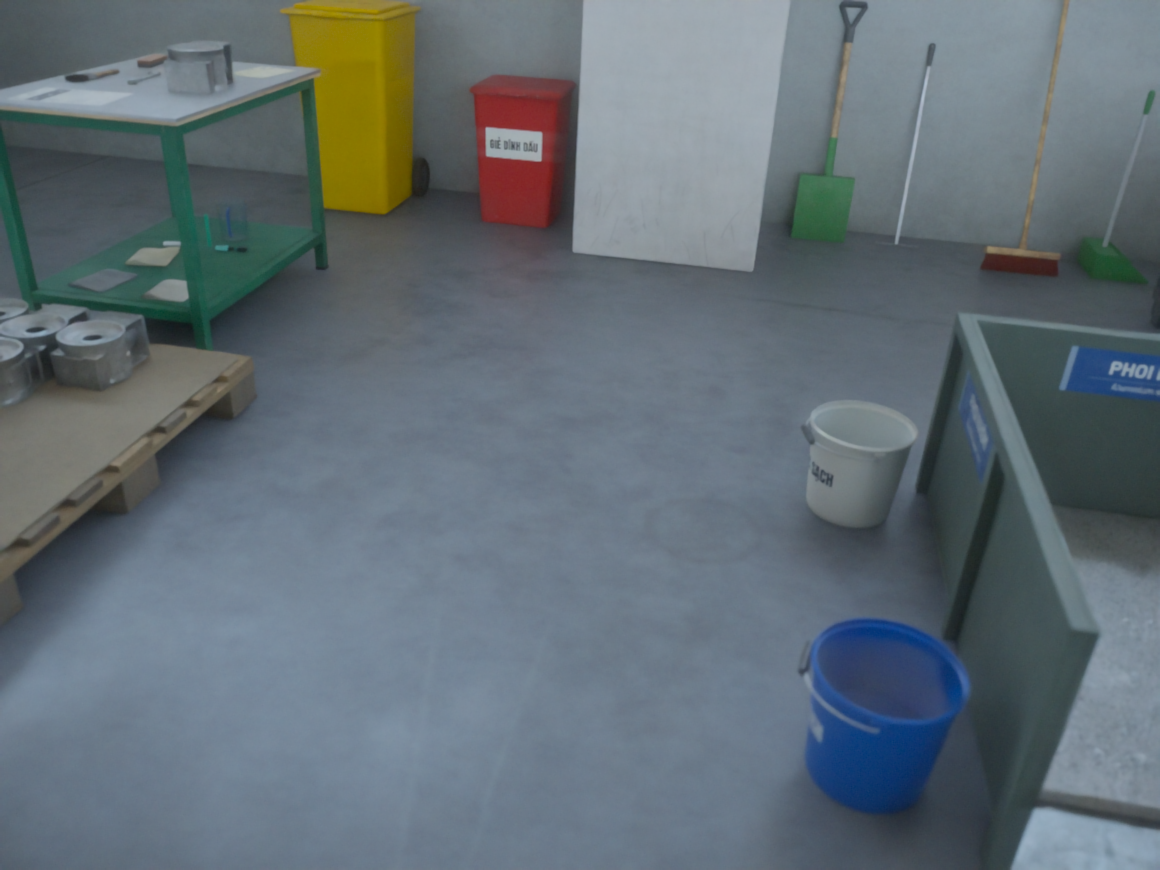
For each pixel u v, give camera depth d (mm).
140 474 2510
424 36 4913
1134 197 4601
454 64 4946
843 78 4521
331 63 4469
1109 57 4361
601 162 4221
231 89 3332
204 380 2825
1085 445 2588
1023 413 2582
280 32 5048
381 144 4618
